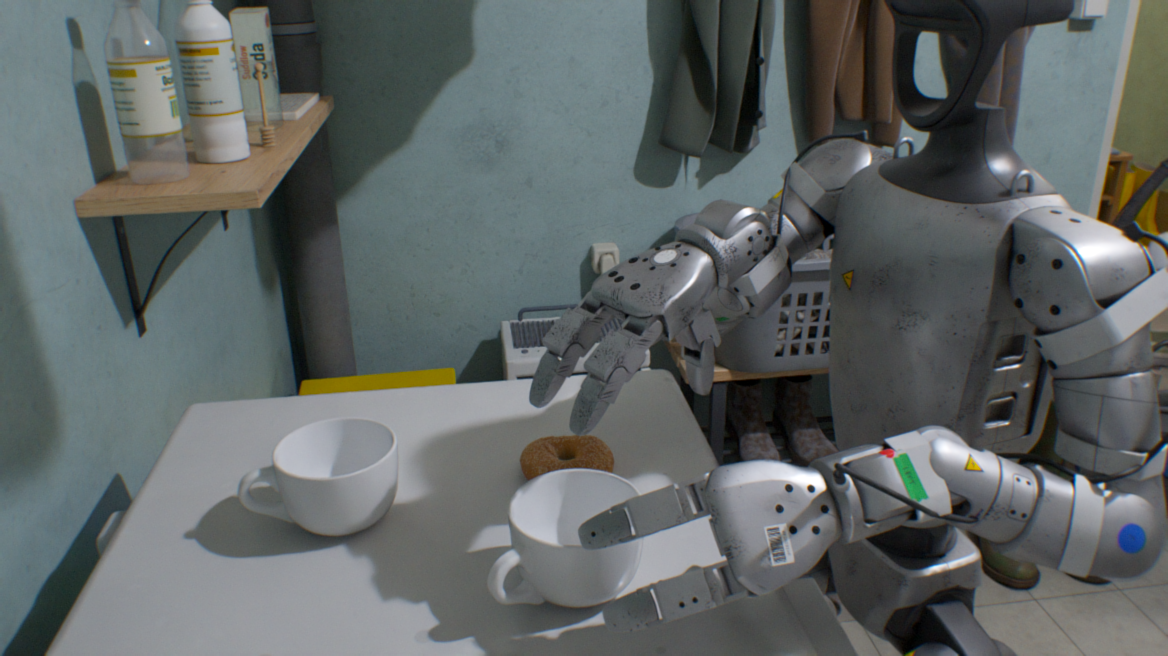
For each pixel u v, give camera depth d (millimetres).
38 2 931
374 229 2089
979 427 752
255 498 830
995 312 704
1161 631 1832
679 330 673
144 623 676
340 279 2015
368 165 2032
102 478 1015
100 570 736
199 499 830
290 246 1978
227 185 1030
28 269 876
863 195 813
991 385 740
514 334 2081
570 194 2119
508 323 2141
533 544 648
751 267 724
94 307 1025
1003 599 1934
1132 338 628
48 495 886
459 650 646
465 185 2078
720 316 801
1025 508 621
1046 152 2240
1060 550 619
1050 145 2234
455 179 2070
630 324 672
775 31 2039
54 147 949
